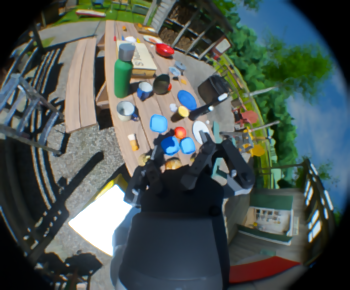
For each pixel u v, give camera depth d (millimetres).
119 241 234
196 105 727
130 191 95
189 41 2006
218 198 54
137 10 1833
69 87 461
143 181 128
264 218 3159
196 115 612
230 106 3361
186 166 93
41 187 382
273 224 2321
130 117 405
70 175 655
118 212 359
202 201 57
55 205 441
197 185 70
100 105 661
